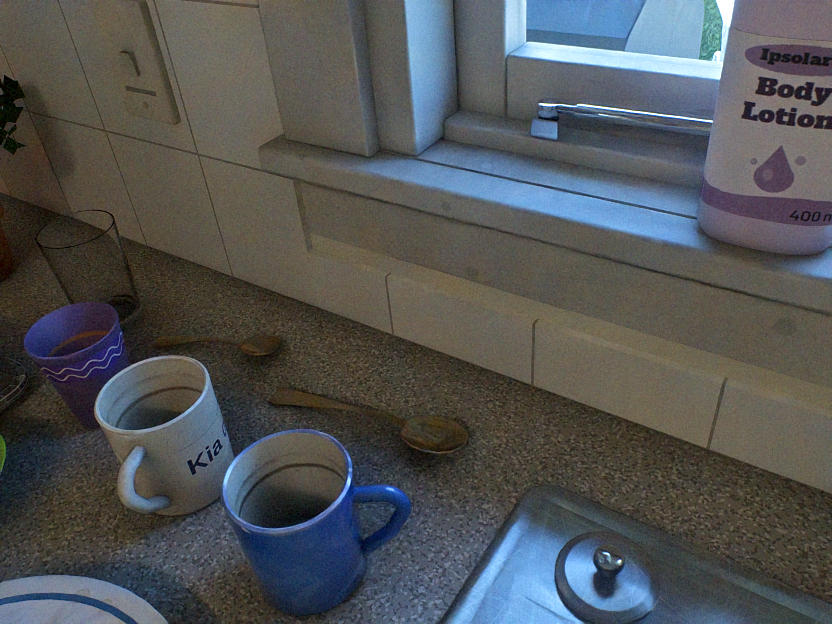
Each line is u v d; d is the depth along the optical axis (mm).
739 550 481
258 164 668
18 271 853
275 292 772
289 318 733
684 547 482
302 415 619
